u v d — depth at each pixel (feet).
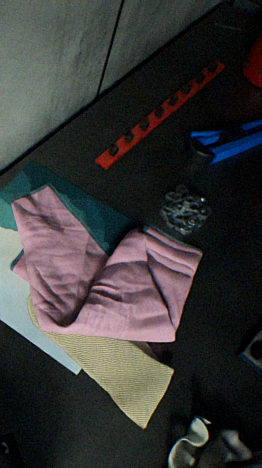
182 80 1.840
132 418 1.207
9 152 1.663
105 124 1.730
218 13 2.027
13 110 1.484
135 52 1.864
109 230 1.515
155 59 1.890
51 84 1.547
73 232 1.492
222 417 1.269
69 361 1.320
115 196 1.586
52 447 1.225
